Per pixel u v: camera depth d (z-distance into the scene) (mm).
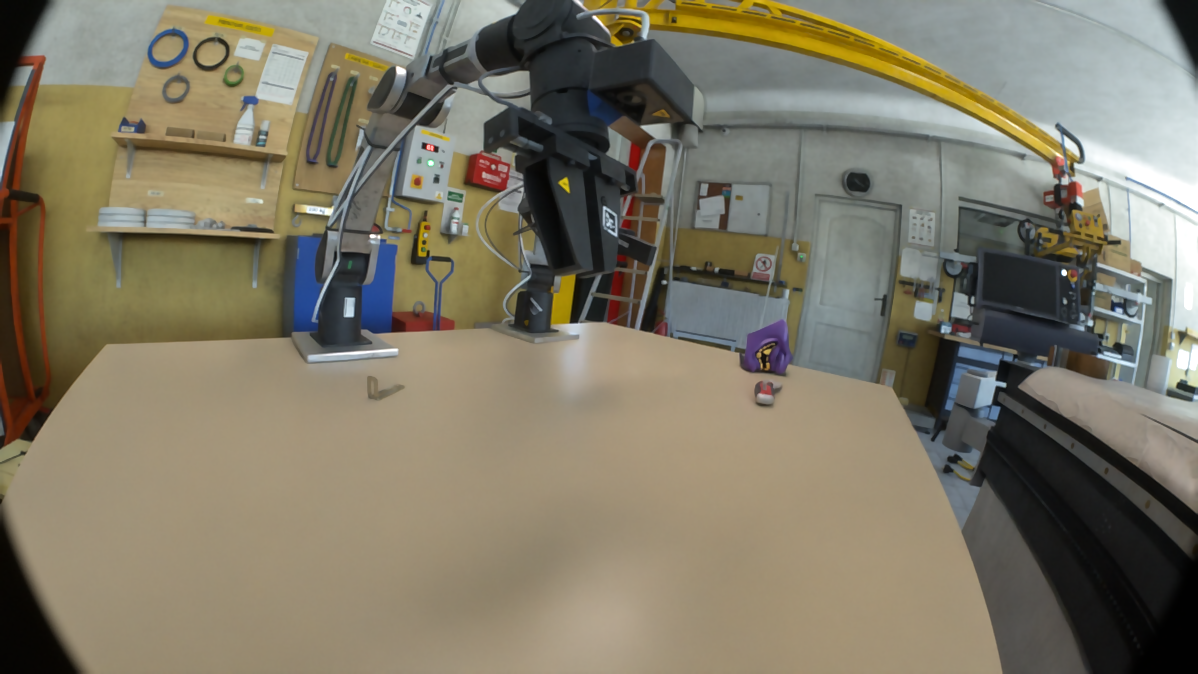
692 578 194
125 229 592
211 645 58
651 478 320
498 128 205
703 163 4303
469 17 1933
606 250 269
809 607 162
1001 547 394
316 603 116
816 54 1872
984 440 651
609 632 149
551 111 244
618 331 1139
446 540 198
